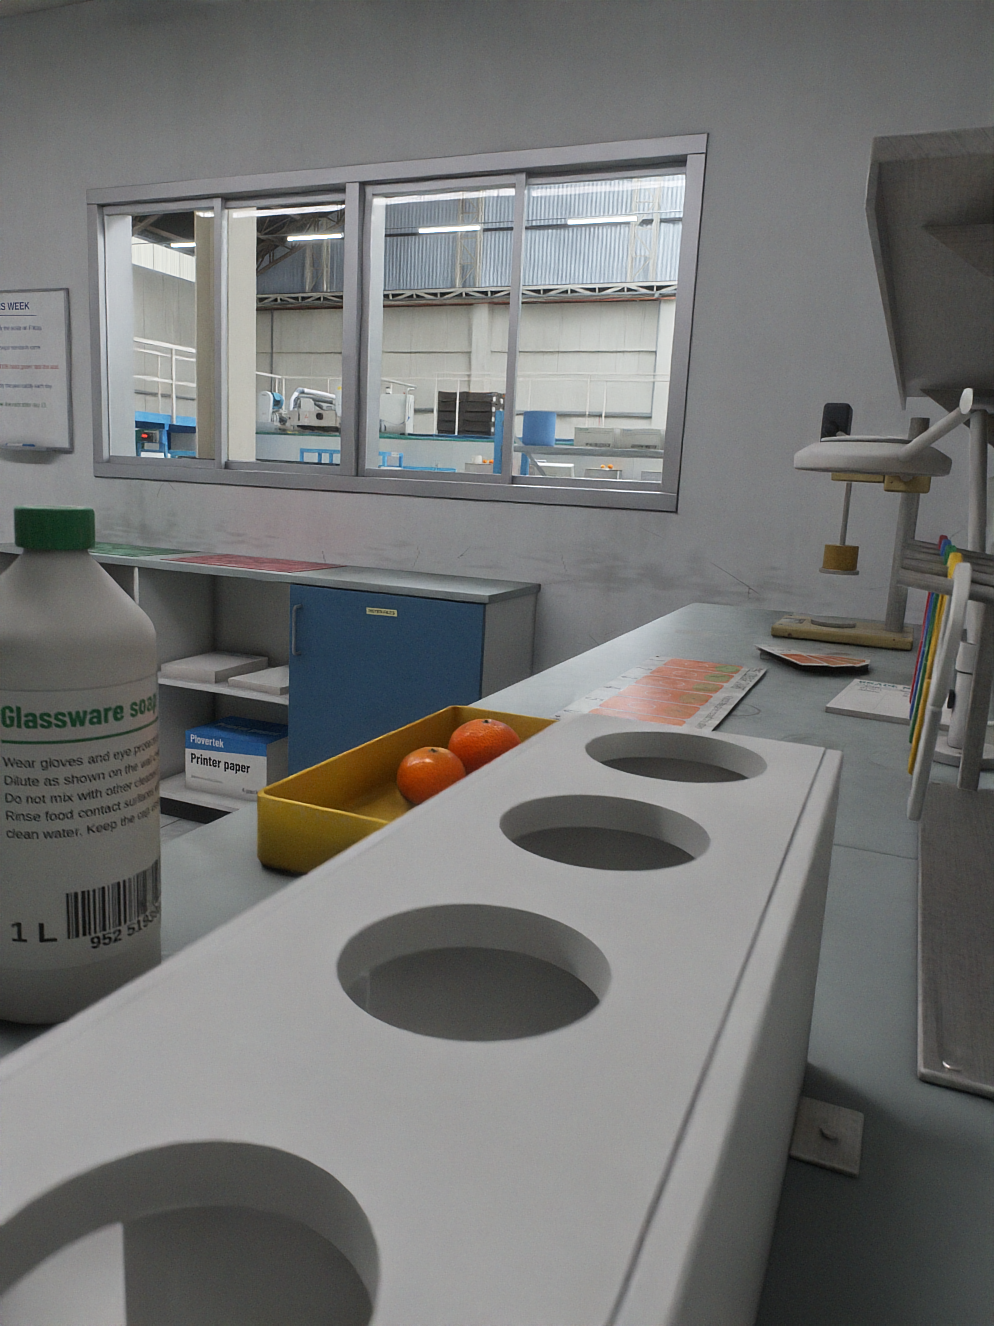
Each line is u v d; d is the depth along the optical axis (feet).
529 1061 0.594
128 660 1.412
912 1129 1.311
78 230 11.261
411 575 9.726
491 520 9.714
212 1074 0.566
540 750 1.281
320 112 9.802
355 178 9.720
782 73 8.061
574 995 0.852
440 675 8.717
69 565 1.402
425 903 0.806
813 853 0.973
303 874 2.013
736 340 8.521
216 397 10.910
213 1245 0.621
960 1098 1.384
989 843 2.373
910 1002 1.641
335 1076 0.570
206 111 10.335
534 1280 0.432
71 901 1.407
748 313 8.448
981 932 1.878
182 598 10.698
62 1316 0.934
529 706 3.647
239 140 10.226
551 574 9.542
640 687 4.031
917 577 1.471
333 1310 0.587
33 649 1.329
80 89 10.952
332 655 9.152
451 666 8.658
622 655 4.840
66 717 1.357
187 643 10.860
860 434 8.232
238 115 10.186
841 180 8.003
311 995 0.656
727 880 0.886
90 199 11.084
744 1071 0.598
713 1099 0.567
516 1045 0.611
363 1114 0.538
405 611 8.764
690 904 0.831
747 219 8.338
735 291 8.464
